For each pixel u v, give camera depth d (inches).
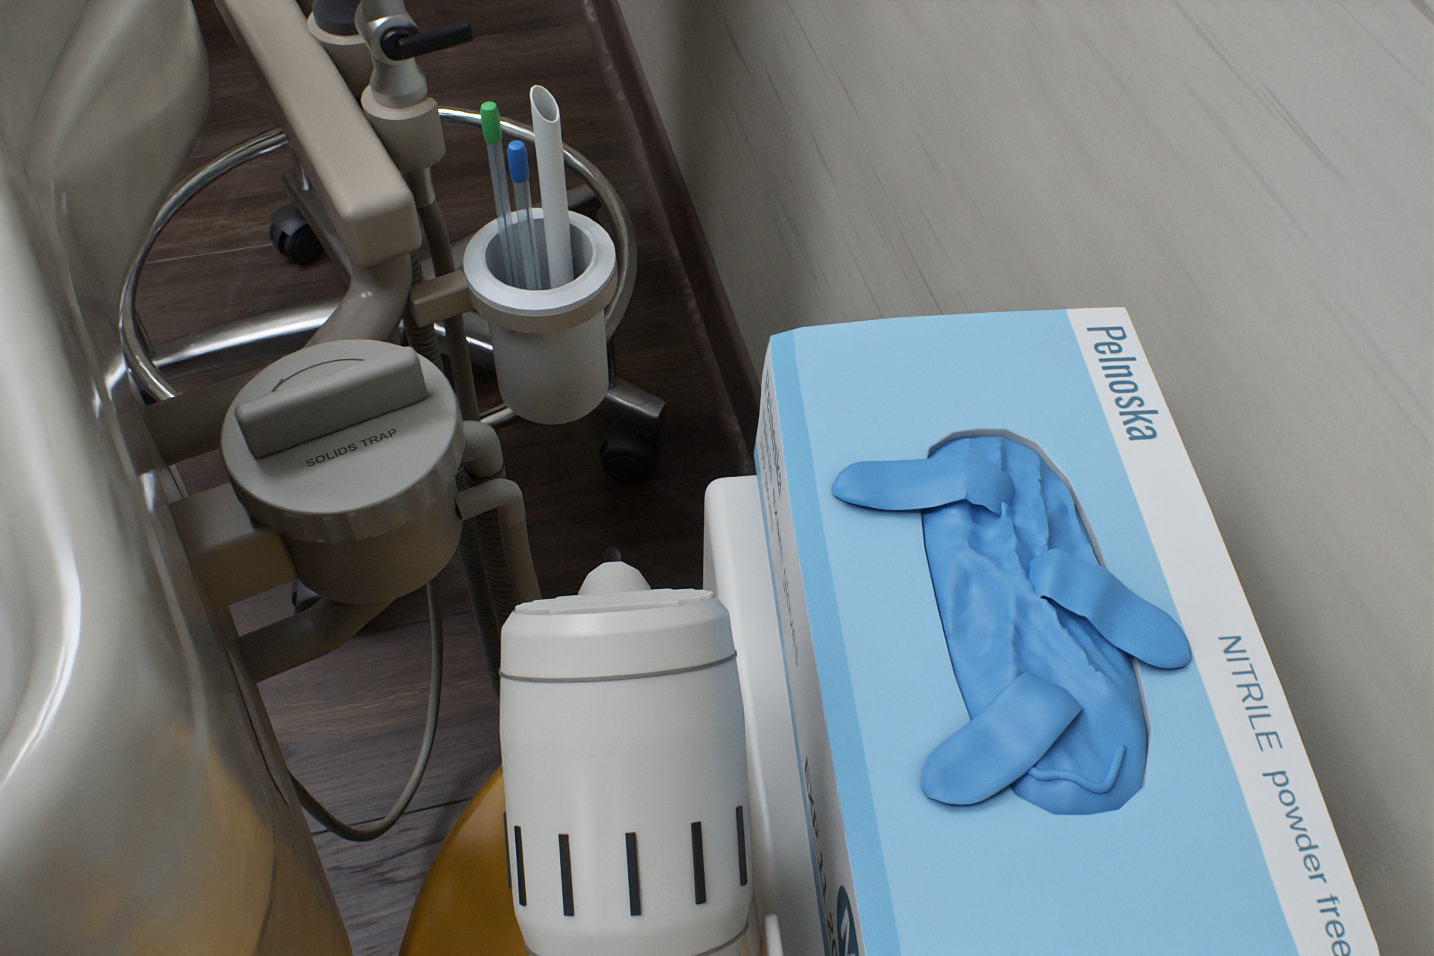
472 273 22.09
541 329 21.96
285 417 16.30
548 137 20.88
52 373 11.50
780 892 14.72
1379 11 14.03
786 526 15.37
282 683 44.26
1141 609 13.83
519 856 11.74
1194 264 18.42
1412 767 15.79
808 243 37.92
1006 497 14.73
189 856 10.78
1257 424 17.64
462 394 26.85
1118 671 13.50
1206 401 18.77
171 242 57.94
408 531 17.33
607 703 11.31
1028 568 14.05
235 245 57.89
